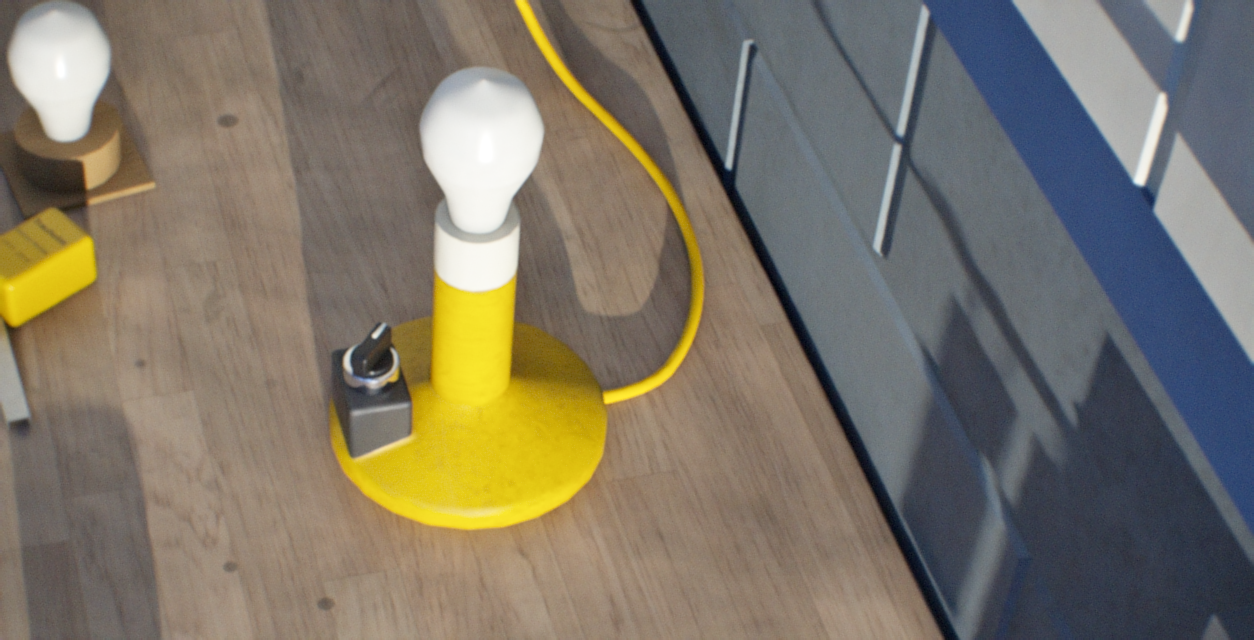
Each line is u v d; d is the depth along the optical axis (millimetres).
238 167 1411
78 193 1379
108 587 1182
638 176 1430
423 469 1227
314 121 1445
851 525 1247
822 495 1260
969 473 1161
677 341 1334
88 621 1166
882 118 1196
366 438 1227
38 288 1297
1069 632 1084
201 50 1487
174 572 1192
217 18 1511
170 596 1181
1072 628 1081
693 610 1199
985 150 1082
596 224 1397
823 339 1334
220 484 1235
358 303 1337
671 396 1303
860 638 1194
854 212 1256
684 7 1481
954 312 1148
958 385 1157
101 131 1380
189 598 1181
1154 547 980
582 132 1456
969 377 1142
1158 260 937
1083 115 980
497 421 1240
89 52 1323
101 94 1450
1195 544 945
